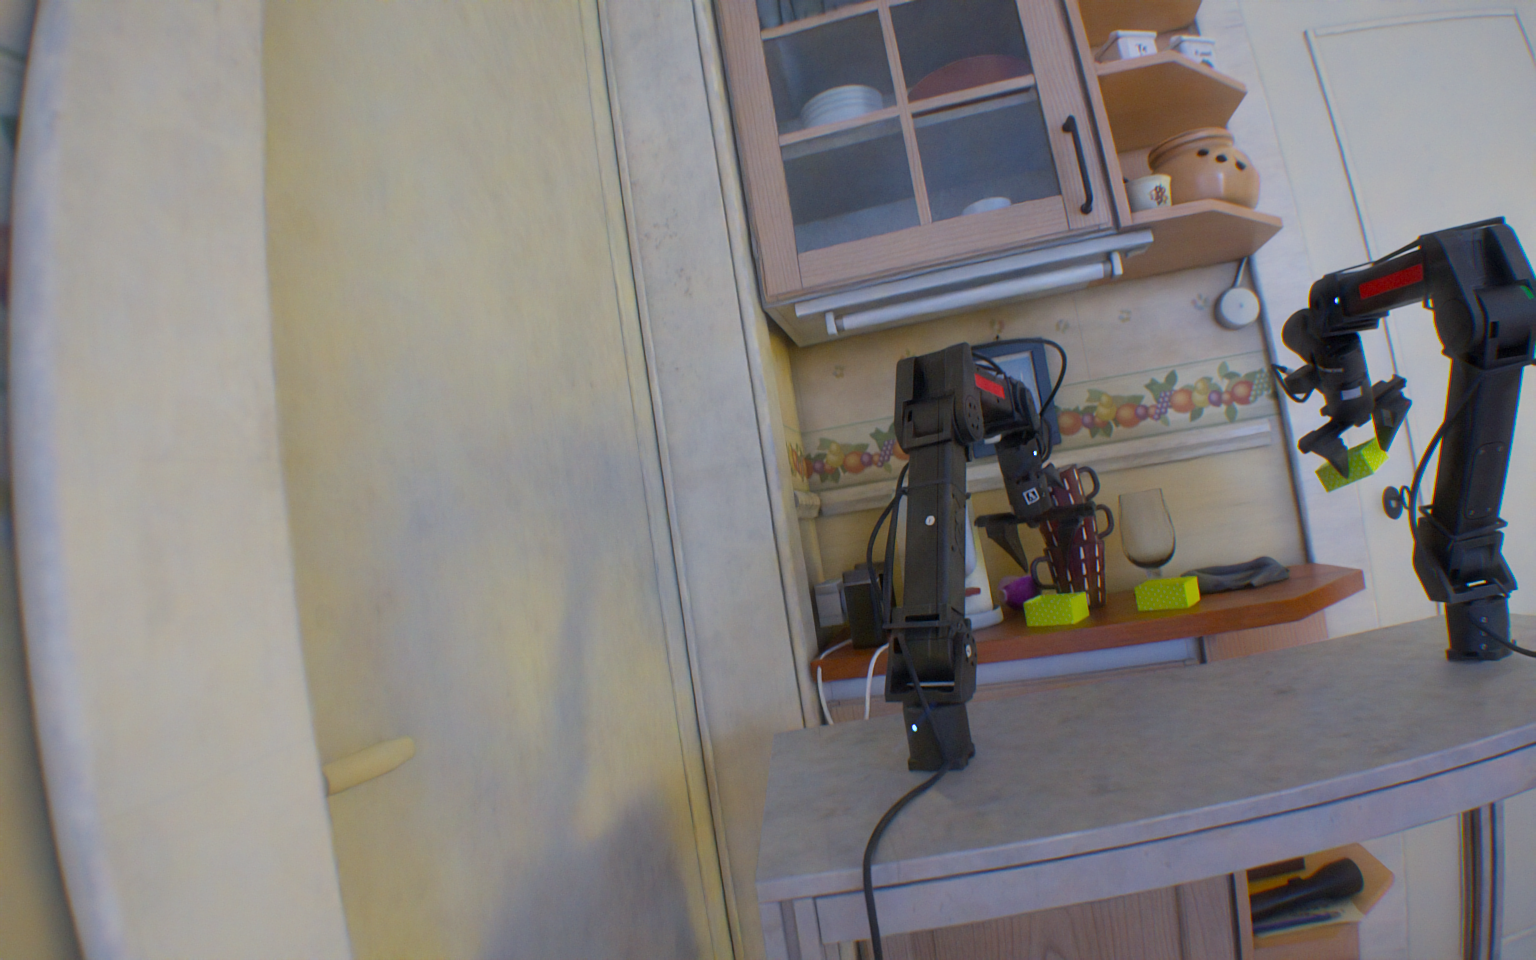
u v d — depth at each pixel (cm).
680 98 123.3
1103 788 61.9
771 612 116.7
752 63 125.0
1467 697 63.2
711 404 120.1
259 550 27.9
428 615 63.9
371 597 57.9
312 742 28.7
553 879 74.2
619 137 124.2
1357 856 118.5
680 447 121.1
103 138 23.4
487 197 84.0
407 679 60.1
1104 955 105.6
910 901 54.7
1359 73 132.3
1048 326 144.3
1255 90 134.7
